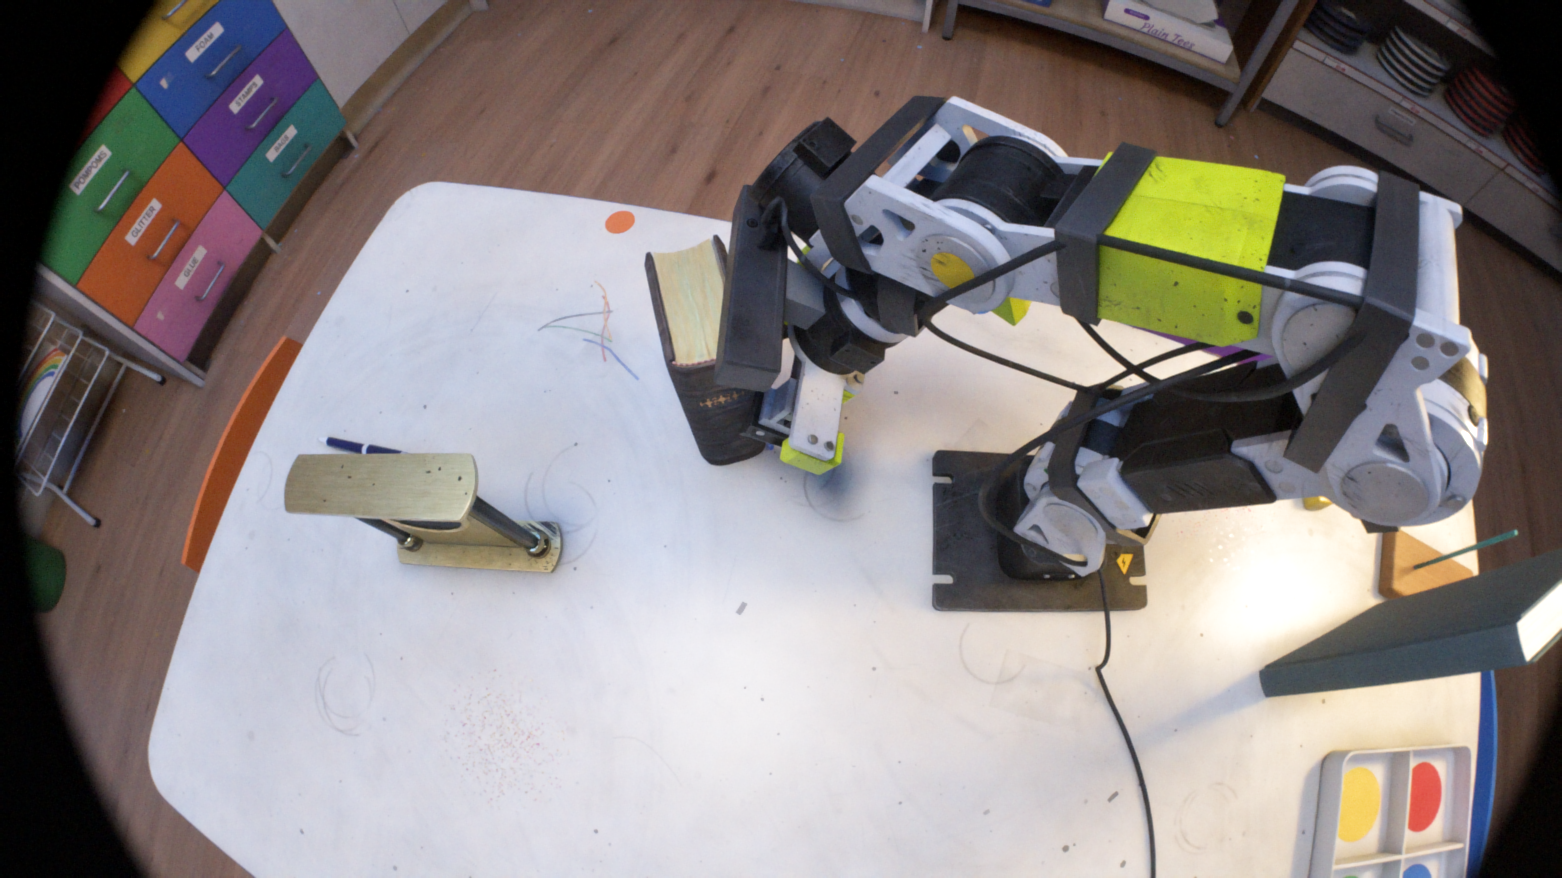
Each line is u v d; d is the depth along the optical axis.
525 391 0.541
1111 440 0.344
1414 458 0.160
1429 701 0.425
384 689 0.439
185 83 0.887
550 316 0.570
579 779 0.422
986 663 0.459
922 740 0.438
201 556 0.497
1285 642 0.457
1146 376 0.272
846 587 0.481
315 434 0.524
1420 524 0.187
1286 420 0.229
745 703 0.448
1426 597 0.375
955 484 0.502
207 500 0.510
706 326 0.383
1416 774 0.395
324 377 0.548
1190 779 0.418
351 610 0.462
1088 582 0.472
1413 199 0.148
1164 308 0.206
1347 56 1.315
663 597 0.477
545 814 0.410
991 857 0.403
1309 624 0.462
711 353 0.376
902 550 0.492
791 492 0.509
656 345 0.558
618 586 0.479
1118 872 0.393
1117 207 0.204
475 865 0.390
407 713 0.433
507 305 0.576
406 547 0.474
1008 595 0.469
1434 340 0.128
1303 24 1.360
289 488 0.341
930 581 0.483
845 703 0.449
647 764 0.429
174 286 1.052
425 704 0.437
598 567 0.484
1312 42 1.317
